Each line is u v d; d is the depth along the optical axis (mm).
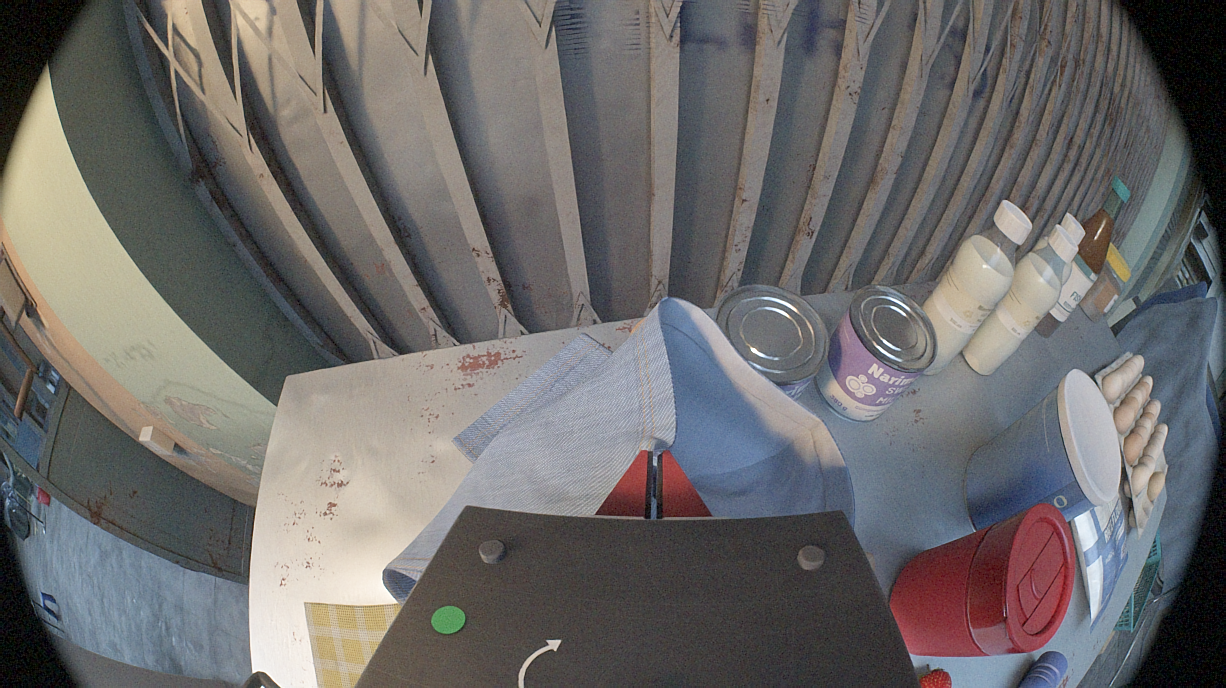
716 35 273
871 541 210
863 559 64
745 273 546
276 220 345
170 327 257
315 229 373
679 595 65
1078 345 266
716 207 445
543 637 57
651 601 64
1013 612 74
